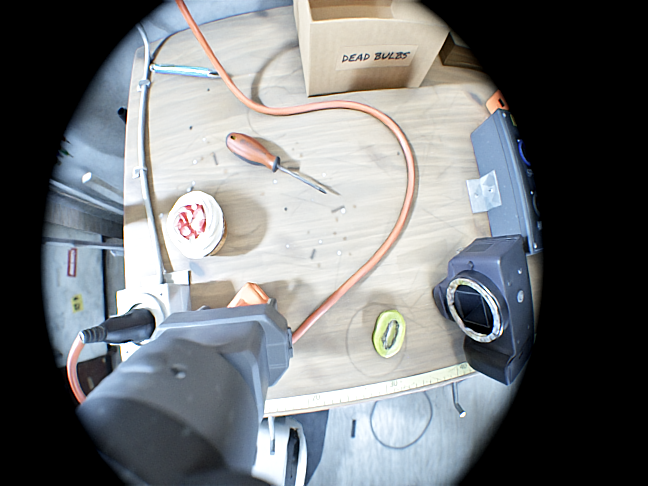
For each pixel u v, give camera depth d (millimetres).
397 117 293
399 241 280
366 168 289
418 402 1055
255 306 188
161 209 295
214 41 315
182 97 309
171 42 319
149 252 291
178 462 62
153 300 230
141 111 303
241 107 303
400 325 265
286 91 302
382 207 284
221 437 81
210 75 301
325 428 903
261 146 275
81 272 942
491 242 209
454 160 286
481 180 277
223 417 88
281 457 441
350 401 266
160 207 296
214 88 307
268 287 281
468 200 280
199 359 103
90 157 560
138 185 300
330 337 273
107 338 175
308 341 274
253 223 289
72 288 879
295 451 471
